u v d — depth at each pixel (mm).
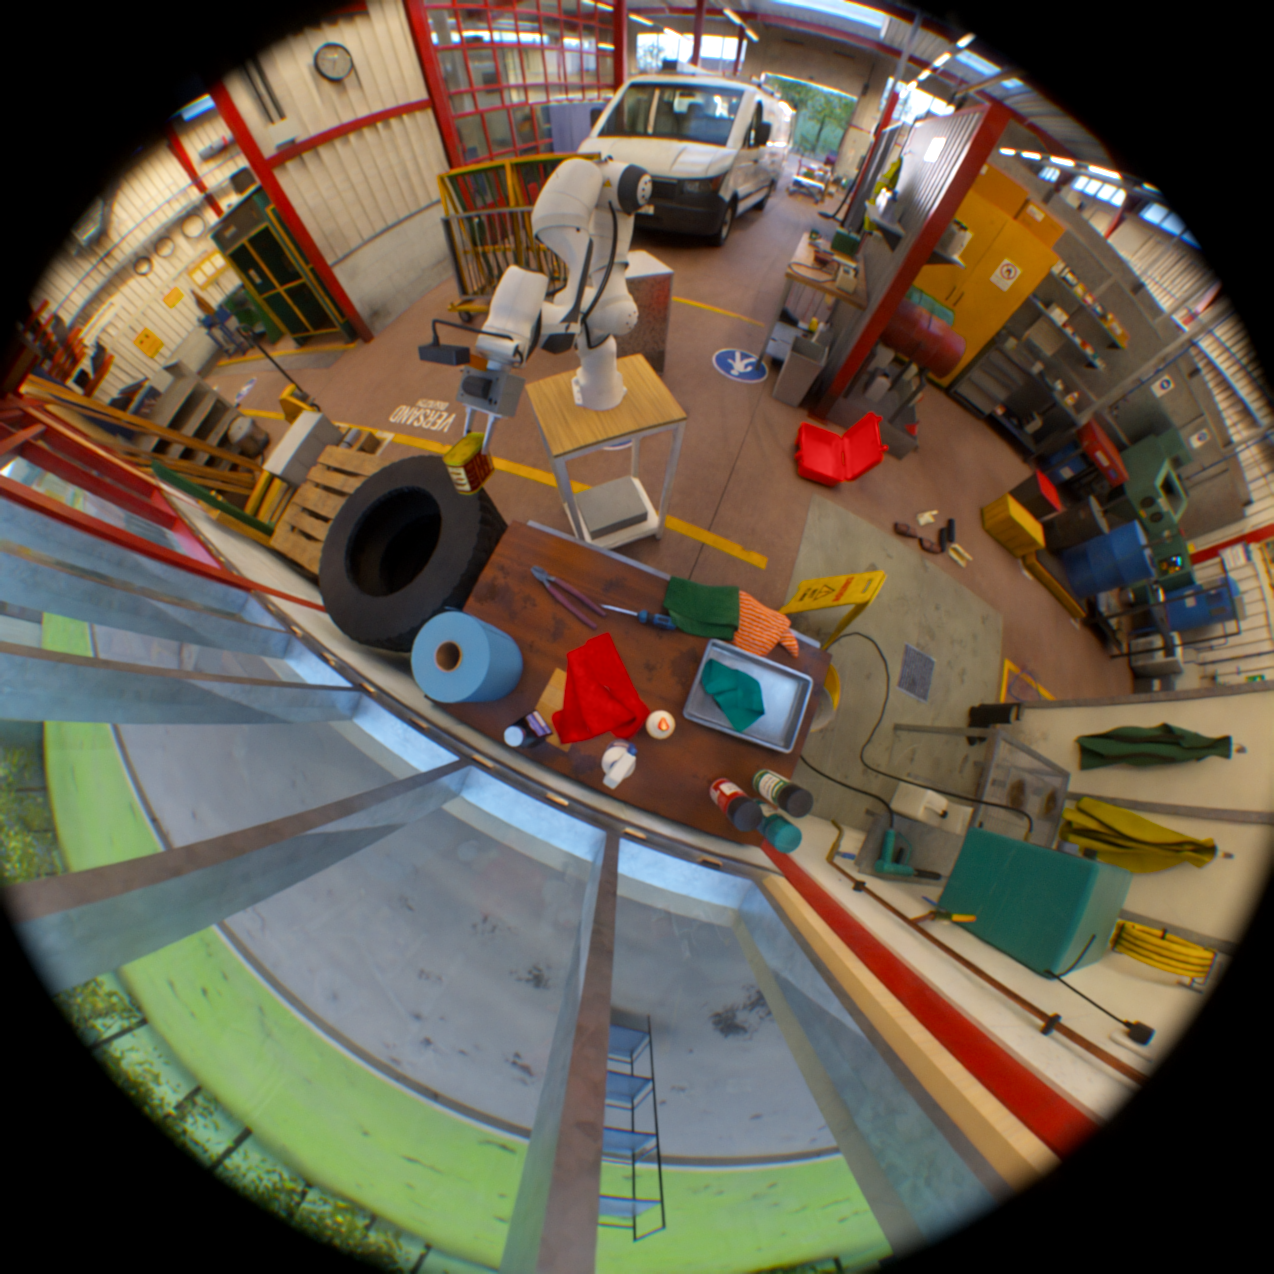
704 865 614
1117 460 1250
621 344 1795
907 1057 128
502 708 819
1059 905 223
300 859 212
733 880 595
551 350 529
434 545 1369
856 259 1524
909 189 682
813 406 2165
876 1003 221
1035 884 300
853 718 1701
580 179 287
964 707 1701
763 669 839
